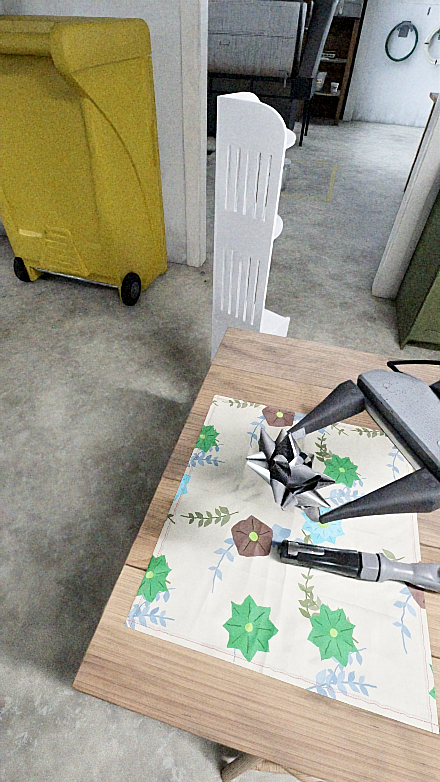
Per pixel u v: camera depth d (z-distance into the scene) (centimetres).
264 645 49.2
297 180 421.3
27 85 164.1
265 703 45.1
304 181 419.7
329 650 49.0
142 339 214.7
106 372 195.0
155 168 217.8
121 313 231.9
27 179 197.3
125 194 202.4
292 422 76.0
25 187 201.1
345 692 46.0
